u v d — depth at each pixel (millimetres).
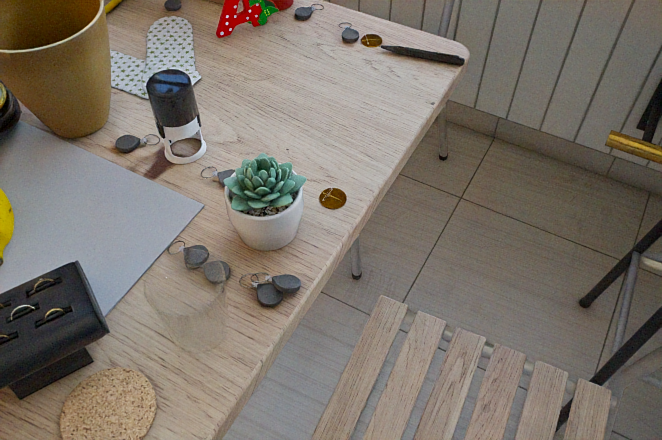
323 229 688
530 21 1530
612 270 1325
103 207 706
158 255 663
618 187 1716
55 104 709
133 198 714
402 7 1688
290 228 642
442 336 964
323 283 665
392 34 923
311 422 1298
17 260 659
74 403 556
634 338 1016
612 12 1415
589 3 1427
